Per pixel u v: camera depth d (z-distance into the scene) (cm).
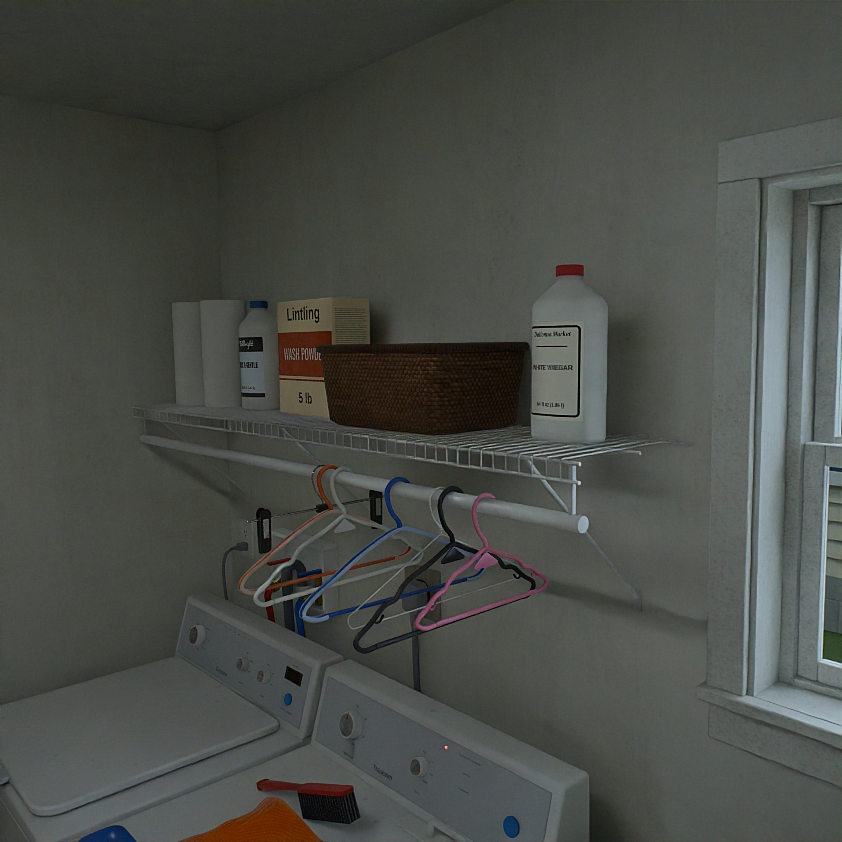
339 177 192.9
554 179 144.8
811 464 123.6
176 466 235.5
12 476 206.1
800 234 121.4
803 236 121.1
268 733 184.9
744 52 117.1
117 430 223.3
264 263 221.7
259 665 201.2
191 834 148.4
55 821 153.2
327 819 147.5
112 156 217.4
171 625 237.8
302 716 184.8
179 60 176.9
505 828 137.4
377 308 185.9
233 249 234.0
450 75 162.3
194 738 179.8
